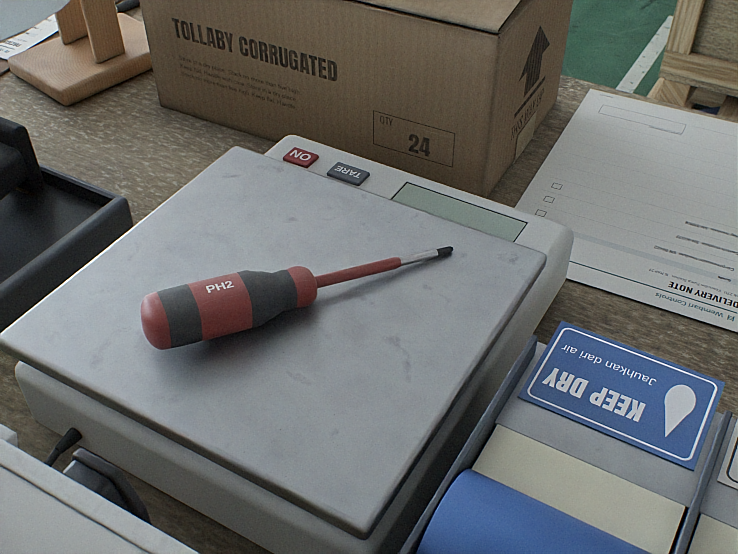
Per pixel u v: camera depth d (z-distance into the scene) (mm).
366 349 502
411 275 549
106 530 312
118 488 363
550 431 470
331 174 669
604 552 396
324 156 692
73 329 514
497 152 743
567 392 489
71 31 929
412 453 448
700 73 2159
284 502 456
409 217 593
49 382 518
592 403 483
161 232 582
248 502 464
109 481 361
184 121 860
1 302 625
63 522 314
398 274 550
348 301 532
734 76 2121
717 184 776
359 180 662
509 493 425
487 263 558
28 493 323
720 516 431
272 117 811
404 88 715
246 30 762
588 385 493
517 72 719
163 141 833
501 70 675
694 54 2150
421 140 740
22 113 871
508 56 679
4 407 591
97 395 481
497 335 515
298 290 511
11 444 355
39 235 697
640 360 507
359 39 708
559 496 440
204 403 472
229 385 482
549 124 855
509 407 482
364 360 495
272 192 615
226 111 836
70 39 933
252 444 452
